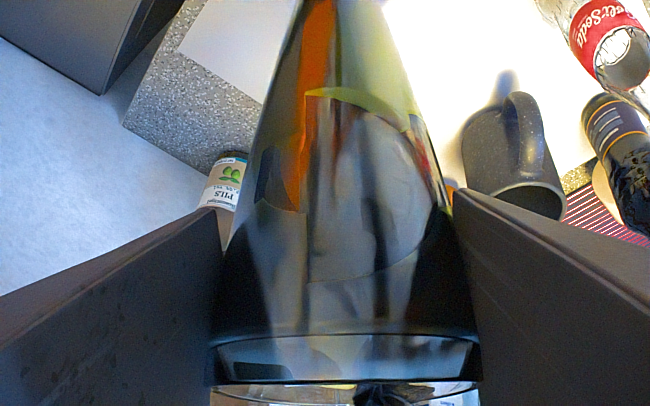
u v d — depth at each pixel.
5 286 0.250
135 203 0.377
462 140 0.339
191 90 0.349
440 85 0.312
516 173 0.260
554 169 0.270
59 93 0.354
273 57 0.311
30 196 0.297
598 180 0.324
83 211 0.333
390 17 0.269
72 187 0.333
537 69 0.279
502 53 0.275
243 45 0.304
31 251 0.281
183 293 0.056
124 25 0.300
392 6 0.261
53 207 0.312
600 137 0.269
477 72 0.295
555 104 0.302
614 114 0.257
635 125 0.241
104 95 0.396
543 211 0.307
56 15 0.285
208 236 0.068
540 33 0.252
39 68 0.343
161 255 0.051
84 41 0.313
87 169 0.352
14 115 0.306
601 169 0.324
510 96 0.262
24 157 0.304
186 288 0.057
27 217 0.288
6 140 0.293
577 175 0.365
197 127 0.387
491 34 0.264
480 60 0.285
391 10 0.264
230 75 0.330
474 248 0.058
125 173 0.382
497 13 0.248
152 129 0.395
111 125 0.390
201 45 0.306
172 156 0.432
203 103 0.361
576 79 0.275
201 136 0.397
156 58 0.320
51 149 0.329
